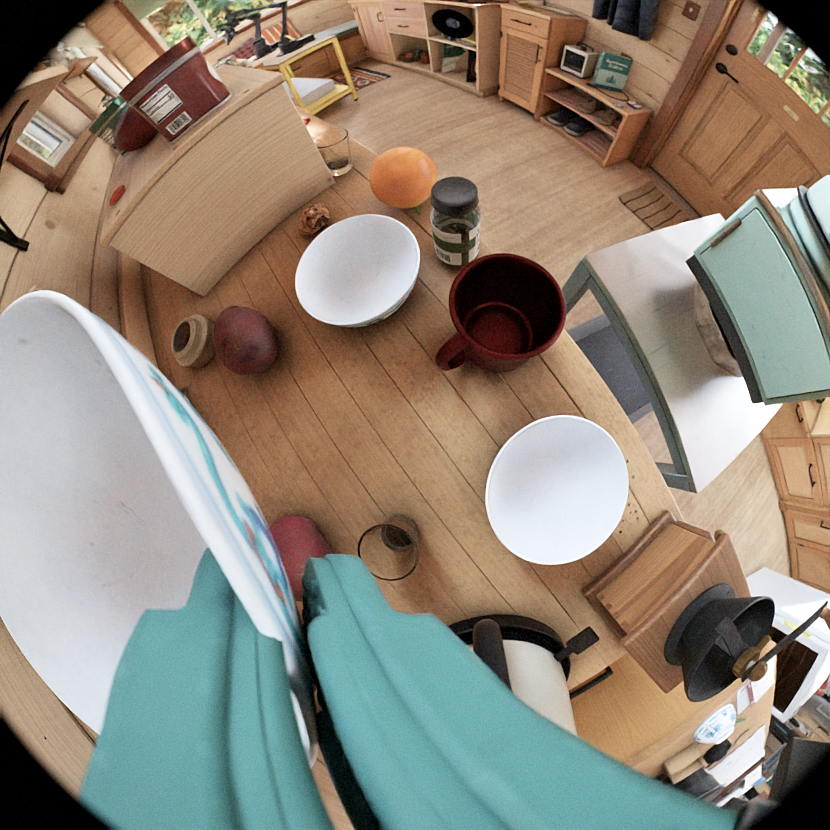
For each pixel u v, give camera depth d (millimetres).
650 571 209
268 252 323
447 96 1341
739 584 142
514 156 1247
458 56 1132
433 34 920
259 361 265
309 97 1230
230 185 223
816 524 623
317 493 292
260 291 319
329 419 296
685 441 336
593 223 1177
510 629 246
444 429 284
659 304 353
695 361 341
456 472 280
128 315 299
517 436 226
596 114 969
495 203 1234
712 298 285
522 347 279
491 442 279
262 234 320
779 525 918
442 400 286
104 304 265
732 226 184
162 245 217
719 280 252
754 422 319
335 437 294
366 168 319
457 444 282
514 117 1274
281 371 306
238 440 307
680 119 689
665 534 232
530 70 884
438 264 297
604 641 247
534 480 261
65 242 176
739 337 261
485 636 173
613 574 244
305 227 300
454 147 1287
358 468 290
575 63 728
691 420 337
